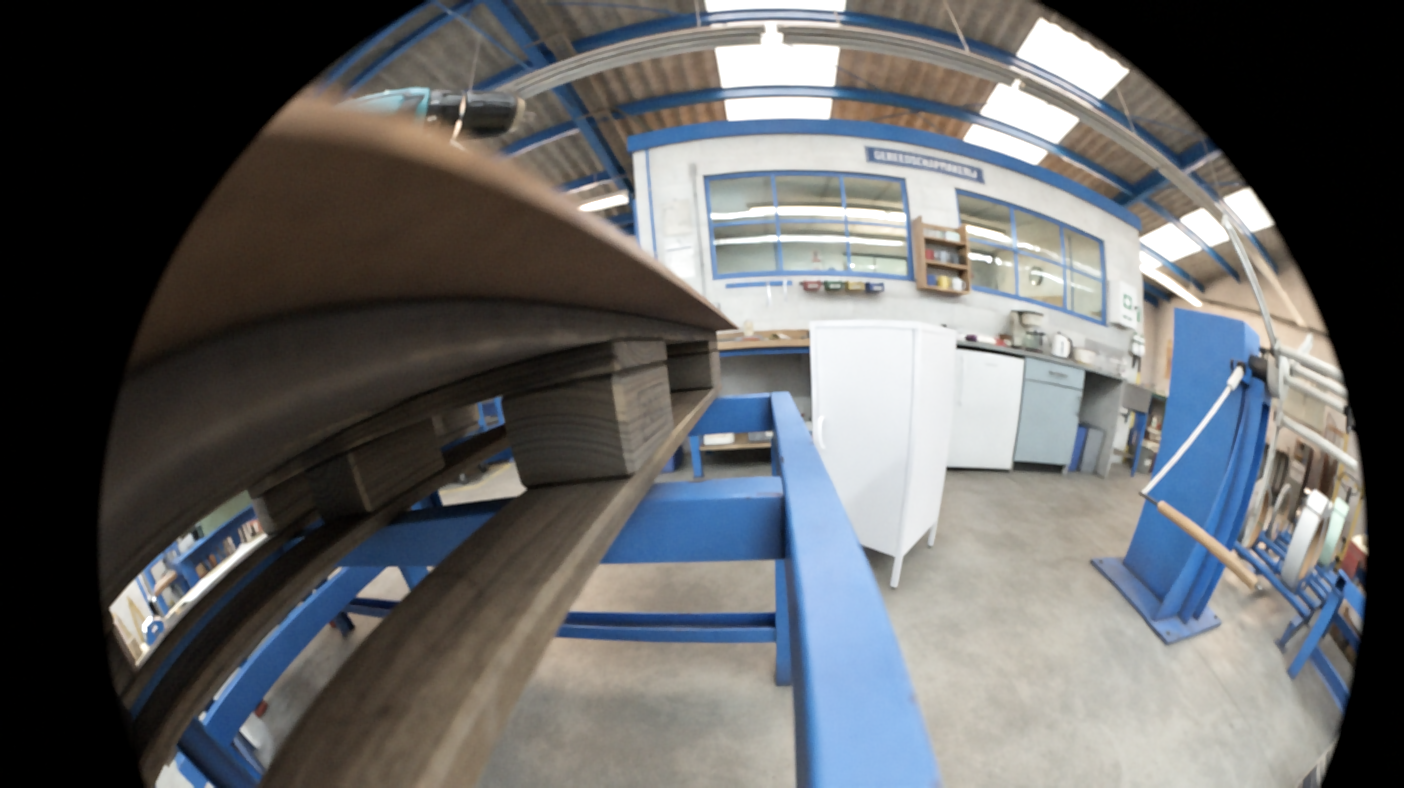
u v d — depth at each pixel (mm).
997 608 1140
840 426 1196
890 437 1081
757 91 1731
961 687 894
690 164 1798
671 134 1620
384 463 312
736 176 1868
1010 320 2090
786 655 926
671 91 1728
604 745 850
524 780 744
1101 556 1304
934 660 995
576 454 256
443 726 90
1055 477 2200
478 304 94
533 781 744
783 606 846
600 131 2143
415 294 66
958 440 2188
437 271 58
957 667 957
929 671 964
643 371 278
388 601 1097
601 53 740
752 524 293
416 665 112
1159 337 3542
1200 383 579
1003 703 815
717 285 2326
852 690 123
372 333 56
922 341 886
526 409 240
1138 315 1744
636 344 257
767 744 836
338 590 642
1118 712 658
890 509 1189
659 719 920
